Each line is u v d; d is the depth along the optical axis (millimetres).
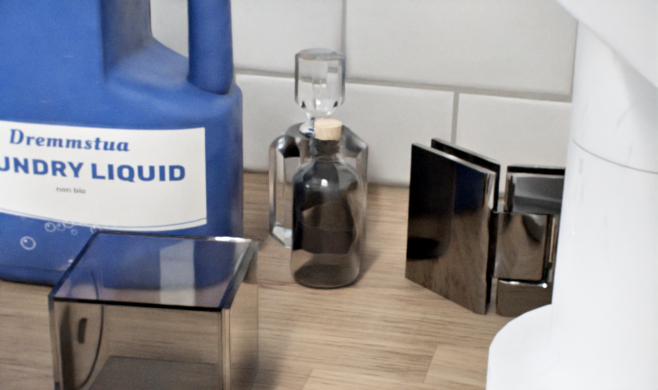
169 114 700
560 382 484
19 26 686
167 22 897
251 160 924
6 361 670
